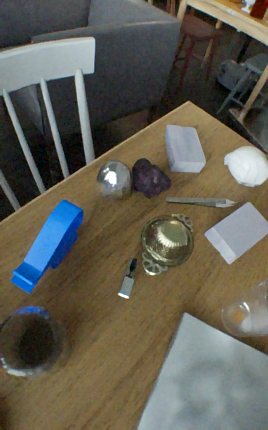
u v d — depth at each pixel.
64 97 0.908
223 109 1.984
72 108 0.973
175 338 0.293
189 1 1.398
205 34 1.672
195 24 1.758
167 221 0.356
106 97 1.047
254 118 1.358
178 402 0.256
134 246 0.366
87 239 0.358
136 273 0.345
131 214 0.395
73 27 1.193
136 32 0.883
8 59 0.399
